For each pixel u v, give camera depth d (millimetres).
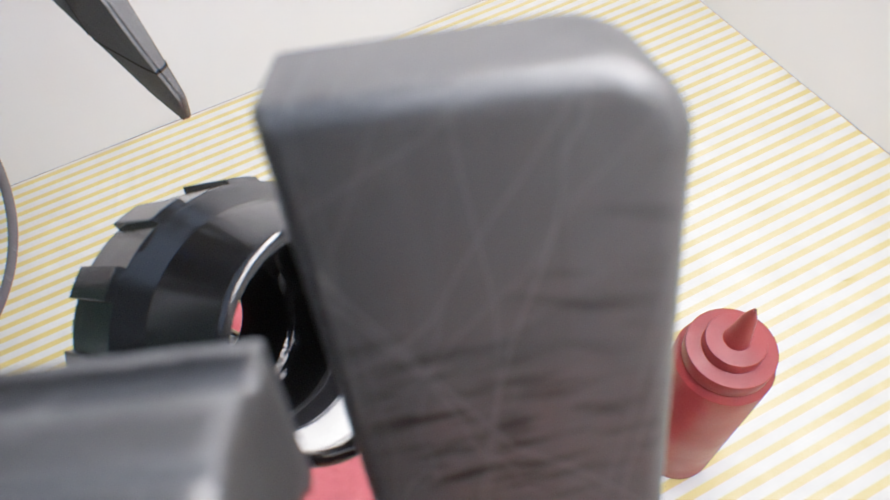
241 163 697
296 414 137
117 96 689
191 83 716
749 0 701
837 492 467
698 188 623
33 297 627
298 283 155
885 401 498
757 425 497
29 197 699
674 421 403
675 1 774
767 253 578
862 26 592
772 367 347
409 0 762
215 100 745
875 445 482
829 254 571
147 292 110
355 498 494
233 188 124
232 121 734
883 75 594
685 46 731
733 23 737
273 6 692
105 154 724
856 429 489
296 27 722
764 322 543
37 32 607
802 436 490
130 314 110
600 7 781
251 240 107
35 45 615
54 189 702
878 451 479
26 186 708
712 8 757
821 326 536
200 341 102
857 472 473
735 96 683
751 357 342
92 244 656
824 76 654
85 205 685
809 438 489
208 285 104
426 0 772
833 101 657
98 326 114
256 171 689
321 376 146
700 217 605
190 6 653
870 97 616
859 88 623
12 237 347
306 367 151
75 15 203
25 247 662
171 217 117
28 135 677
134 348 109
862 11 586
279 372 158
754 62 707
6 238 671
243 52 716
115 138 724
